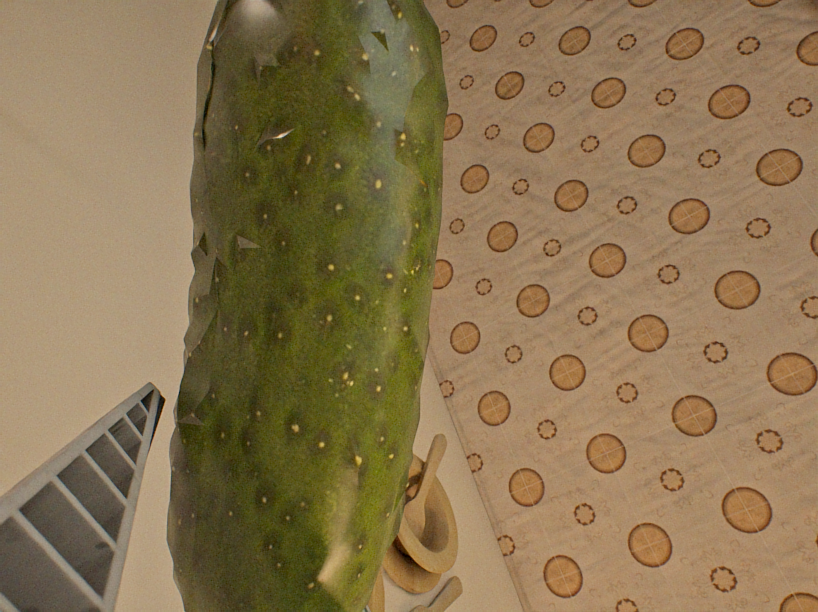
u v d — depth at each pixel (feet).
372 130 0.335
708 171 2.449
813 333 2.143
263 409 0.335
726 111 2.470
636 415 2.365
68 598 0.196
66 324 1.240
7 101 1.404
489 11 3.186
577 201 2.694
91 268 1.371
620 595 2.246
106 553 0.227
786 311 2.199
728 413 2.213
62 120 1.530
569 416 2.490
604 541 2.315
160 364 1.405
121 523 0.245
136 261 1.506
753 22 2.501
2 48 1.475
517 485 2.528
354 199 0.334
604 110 2.734
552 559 2.392
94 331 1.292
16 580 0.195
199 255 0.370
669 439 2.288
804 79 2.354
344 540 0.345
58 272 1.288
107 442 0.287
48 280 1.256
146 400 0.377
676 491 2.236
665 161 2.544
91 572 0.225
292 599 0.340
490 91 3.063
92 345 1.269
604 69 2.782
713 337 2.297
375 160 0.338
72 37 1.736
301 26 0.329
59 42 1.675
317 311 0.332
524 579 2.426
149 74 1.993
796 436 2.096
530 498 2.489
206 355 0.356
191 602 0.367
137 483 0.280
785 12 2.448
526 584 2.418
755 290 2.265
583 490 2.396
